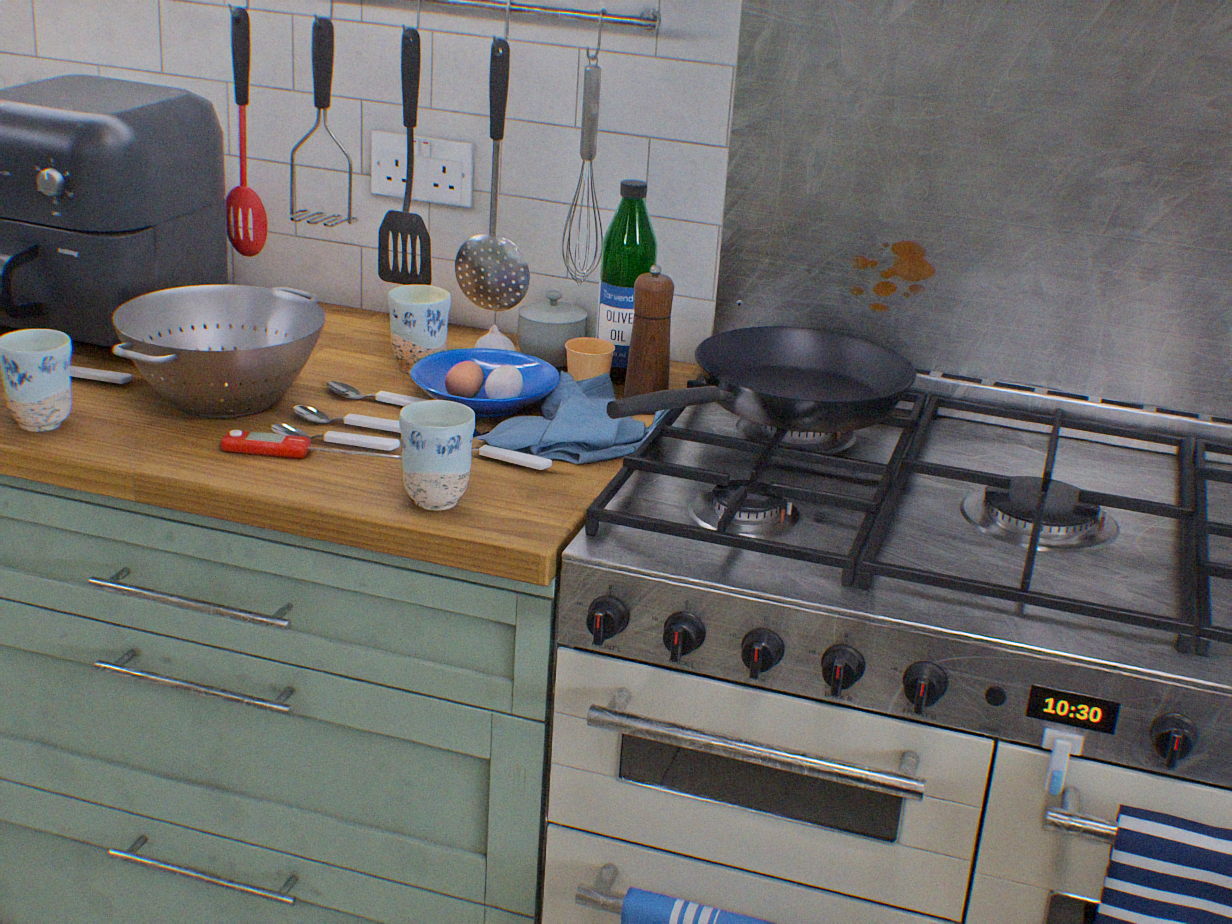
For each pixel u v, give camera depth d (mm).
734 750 1590
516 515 1702
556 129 2106
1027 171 1954
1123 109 1896
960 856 1627
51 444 1791
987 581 1644
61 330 2021
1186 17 1840
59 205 1955
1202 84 1860
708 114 2039
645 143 2077
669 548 1665
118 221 1963
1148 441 1977
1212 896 1479
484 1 2031
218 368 1808
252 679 1825
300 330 1980
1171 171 1905
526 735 1739
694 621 1618
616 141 2087
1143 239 1942
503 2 2026
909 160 1991
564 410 1859
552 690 1731
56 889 2055
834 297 2082
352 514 1680
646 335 1950
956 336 2053
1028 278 2000
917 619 1559
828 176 2028
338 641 1777
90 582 1787
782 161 2038
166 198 2015
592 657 1673
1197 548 1692
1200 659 1523
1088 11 1868
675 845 1727
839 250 2058
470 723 1756
